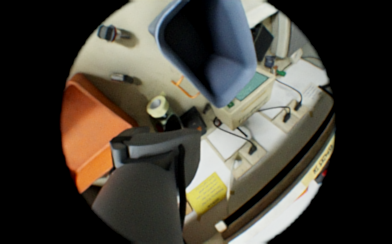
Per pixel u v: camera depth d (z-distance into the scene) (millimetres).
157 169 98
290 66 663
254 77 396
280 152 480
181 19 232
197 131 183
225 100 276
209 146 601
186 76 173
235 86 272
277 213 196
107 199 59
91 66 199
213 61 317
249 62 245
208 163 561
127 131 153
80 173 300
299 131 491
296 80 619
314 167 208
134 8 179
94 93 194
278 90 628
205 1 162
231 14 160
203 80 316
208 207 465
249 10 294
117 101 272
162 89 320
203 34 262
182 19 233
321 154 215
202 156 587
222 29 201
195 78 197
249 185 460
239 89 272
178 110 398
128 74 250
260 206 249
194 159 173
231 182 488
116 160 102
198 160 194
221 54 291
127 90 270
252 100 373
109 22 171
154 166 100
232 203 447
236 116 380
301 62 667
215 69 305
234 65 281
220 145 585
